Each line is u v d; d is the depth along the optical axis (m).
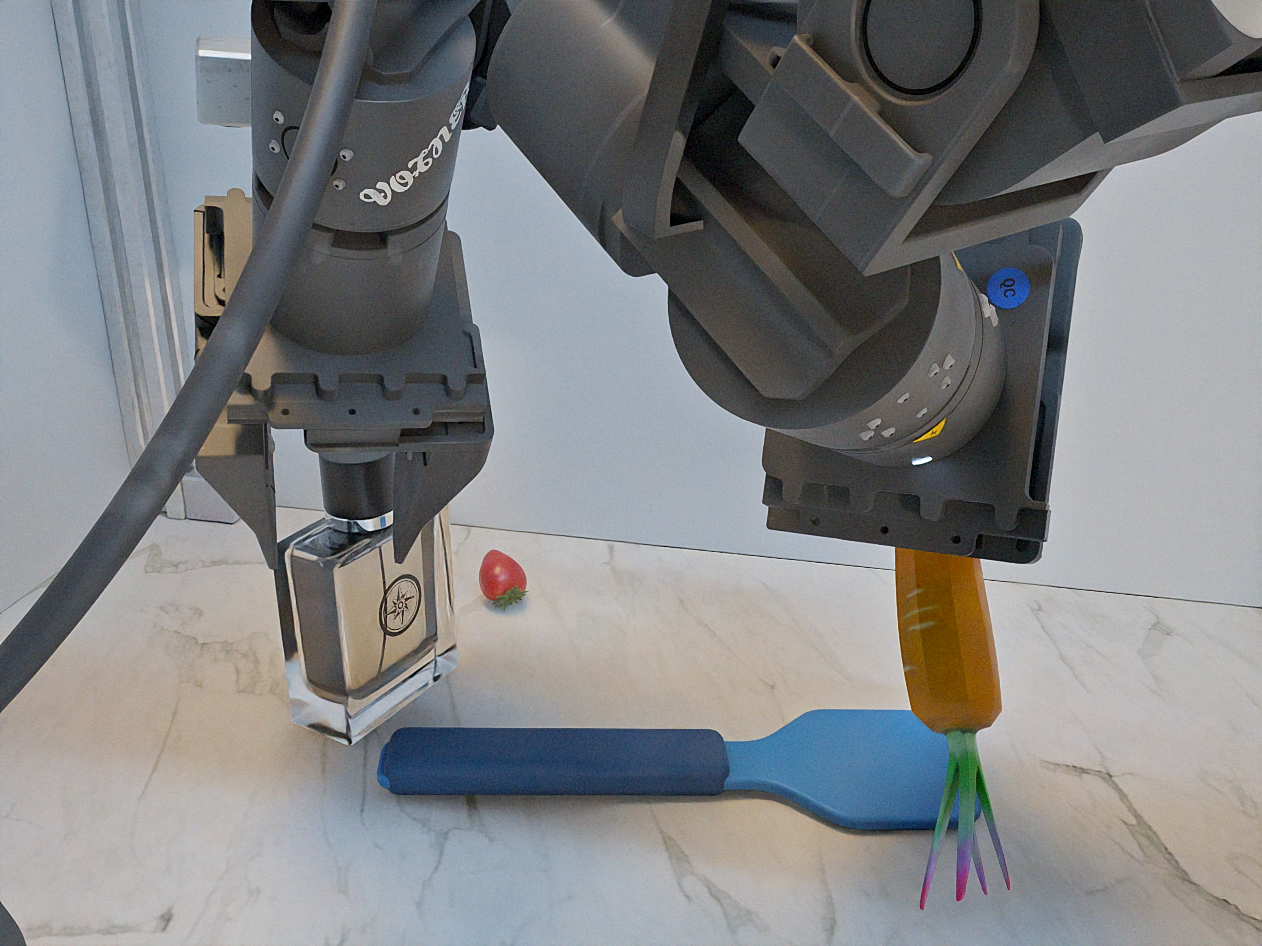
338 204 0.326
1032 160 0.188
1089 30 0.175
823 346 0.233
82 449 0.641
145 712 0.516
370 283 0.355
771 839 0.445
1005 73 0.179
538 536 0.675
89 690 0.531
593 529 0.670
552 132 0.269
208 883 0.422
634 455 0.647
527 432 0.655
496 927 0.404
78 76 0.597
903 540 0.340
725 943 0.398
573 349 0.631
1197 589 0.610
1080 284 0.565
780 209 0.242
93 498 0.654
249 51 0.411
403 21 0.311
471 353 0.418
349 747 0.494
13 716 0.512
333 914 0.409
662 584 0.625
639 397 0.633
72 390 0.629
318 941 0.397
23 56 0.572
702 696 0.531
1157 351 0.569
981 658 0.384
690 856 0.436
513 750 0.460
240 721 0.510
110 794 0.466
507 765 0.454
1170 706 0.527
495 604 0.604
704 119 0.252
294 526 0.684
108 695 0.527
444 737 0.466
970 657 0.383
